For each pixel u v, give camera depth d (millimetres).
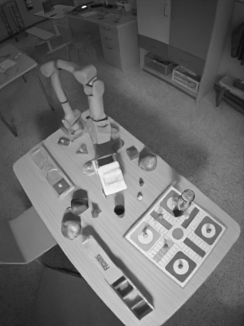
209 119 2089
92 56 3026
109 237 850
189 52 1804
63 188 977
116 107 2288
